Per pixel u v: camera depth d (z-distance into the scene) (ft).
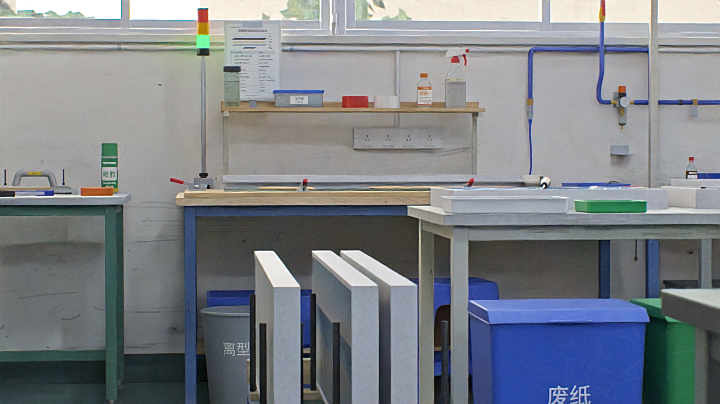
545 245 21.636
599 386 11.703
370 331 10.679
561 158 21.623
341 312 11.577
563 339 11.653
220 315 18.669
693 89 21.778
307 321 19.964
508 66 21.514
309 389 13.892
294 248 21.297
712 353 5.482
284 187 19.496
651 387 12.160
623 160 21.709
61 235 20.987
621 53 21.664
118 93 21.007
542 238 13.231
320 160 21.298
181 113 21.097
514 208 13.183
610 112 21.672
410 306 10.701
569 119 21.618
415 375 10.718
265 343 11.362
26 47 20.806
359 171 21.354
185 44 21.076
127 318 21.104
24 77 20.881
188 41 20.997
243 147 21.191
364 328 10.674
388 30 21.589
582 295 21.706
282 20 21.574
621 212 13.351
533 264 21.627
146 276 21.113
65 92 20.939
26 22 21.140
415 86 21.396
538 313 11.687
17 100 20.880
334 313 12.196
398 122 21.317
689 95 21.775
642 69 21.699
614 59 21.656
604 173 21.688
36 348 20.997
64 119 20.947
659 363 11.942
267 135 21.218
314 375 13.812
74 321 21.036
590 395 11.701
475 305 12.162
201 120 20.703
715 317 5.104
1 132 20.872
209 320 18.810
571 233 13.254
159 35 20.958
